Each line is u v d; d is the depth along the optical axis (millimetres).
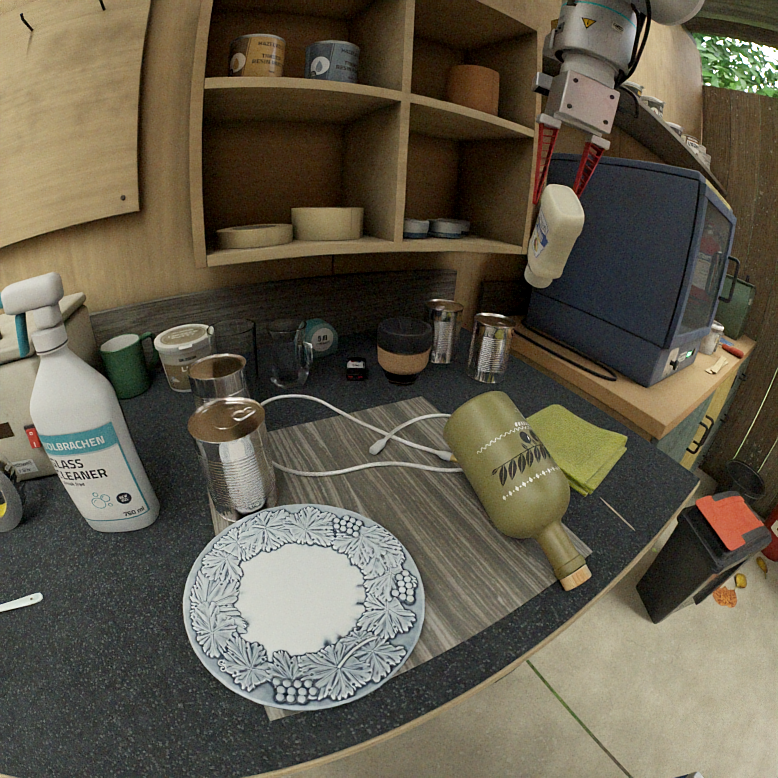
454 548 335
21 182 346
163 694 180
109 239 508
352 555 310
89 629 207
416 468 439
